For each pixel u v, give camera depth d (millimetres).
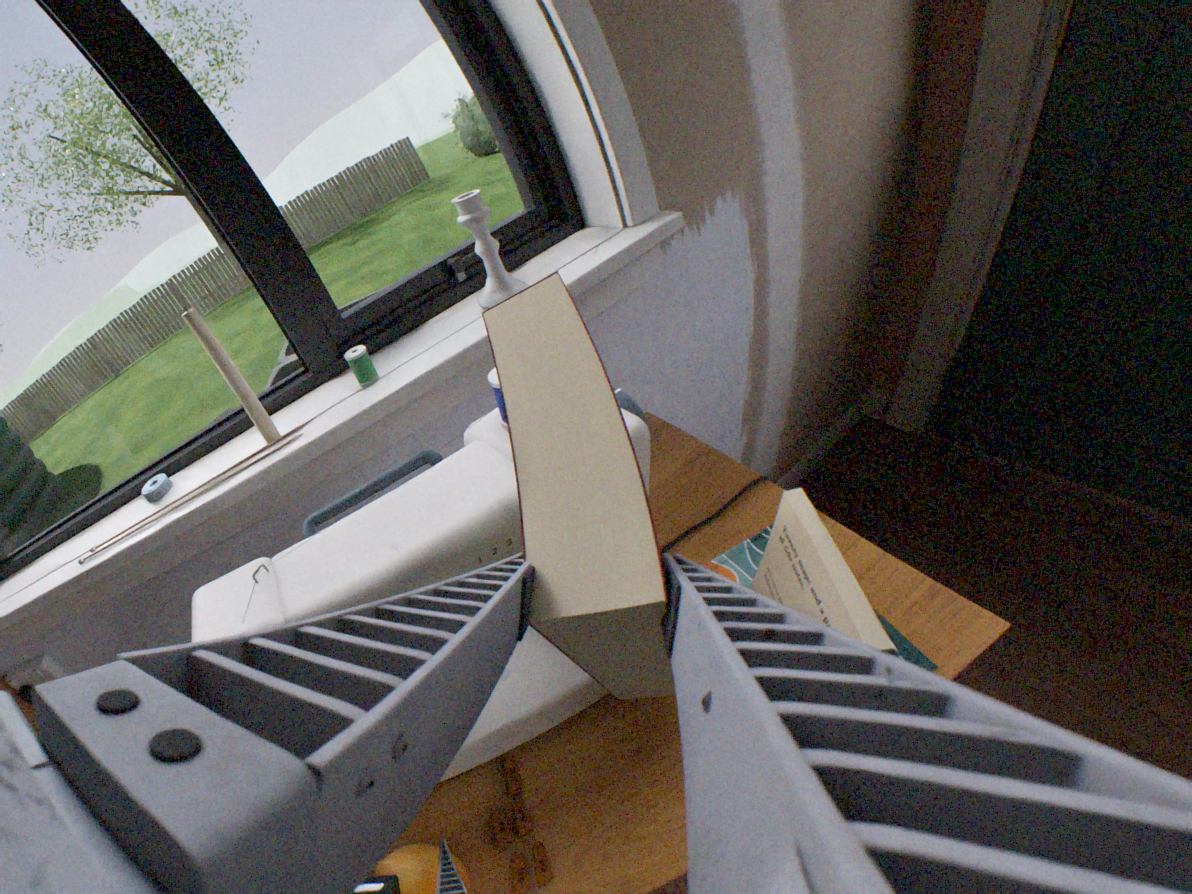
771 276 338
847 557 149
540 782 273
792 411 457
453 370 425
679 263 367
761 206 288
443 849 239
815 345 376
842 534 161
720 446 511
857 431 430
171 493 586
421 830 311
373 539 288
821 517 186
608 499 72
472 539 241
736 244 330
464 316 463
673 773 190
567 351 94
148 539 535
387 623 59
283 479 535
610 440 76
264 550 606
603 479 74
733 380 442
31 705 770
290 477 534
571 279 367
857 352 358
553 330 101
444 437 519
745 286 358
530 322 110
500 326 121
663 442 405
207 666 51
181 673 54
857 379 390
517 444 100
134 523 570
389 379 464
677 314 404
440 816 311
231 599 324
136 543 539
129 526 572
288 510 573
